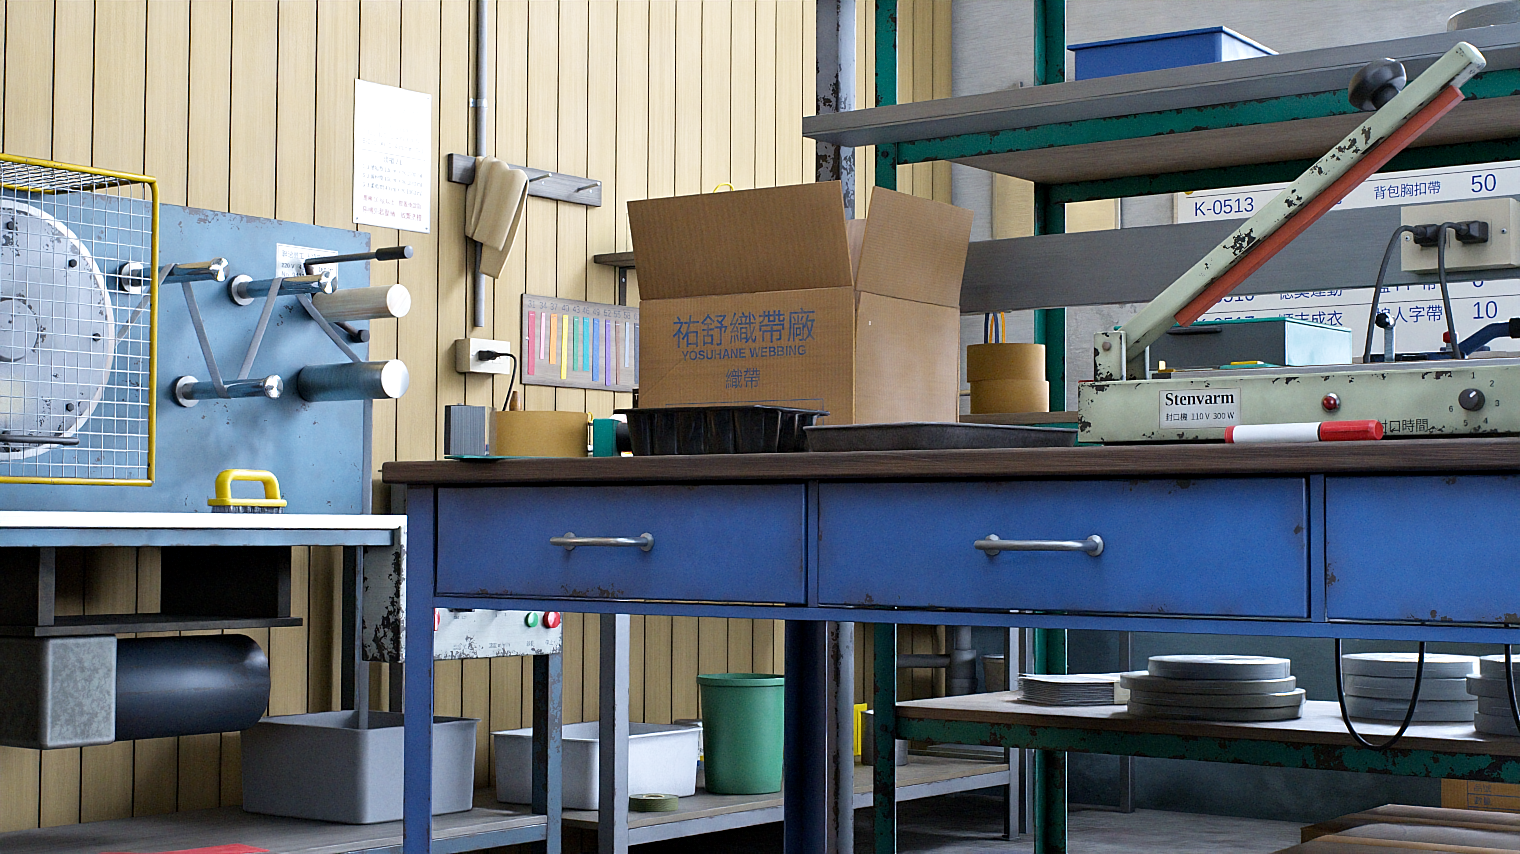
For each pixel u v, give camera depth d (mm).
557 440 2362
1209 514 1848
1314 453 1778
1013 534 1959
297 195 4526
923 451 2001
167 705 3754
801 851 2956
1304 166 3144
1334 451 1768
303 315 4256
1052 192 3386
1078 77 2905
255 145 4444
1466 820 2772
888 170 3030
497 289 4972
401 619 3885
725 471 2133
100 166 4155
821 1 3059
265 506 3706
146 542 3487
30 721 3574
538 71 5094
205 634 4319
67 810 4065
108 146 4170
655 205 2662
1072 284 2785
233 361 4122
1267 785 5800
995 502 1971
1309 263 2598
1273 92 2627
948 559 1998
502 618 4081
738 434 2231
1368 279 2555
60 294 3559
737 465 2124
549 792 4190
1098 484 1911
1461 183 5538
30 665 3579
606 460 2223
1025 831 5505
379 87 4705
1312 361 2390
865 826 5626
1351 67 2486
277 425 4200
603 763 4277
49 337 3541
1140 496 1886
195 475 4048
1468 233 2404
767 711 4745
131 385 3943
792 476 2086
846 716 3014
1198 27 6001
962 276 2724
